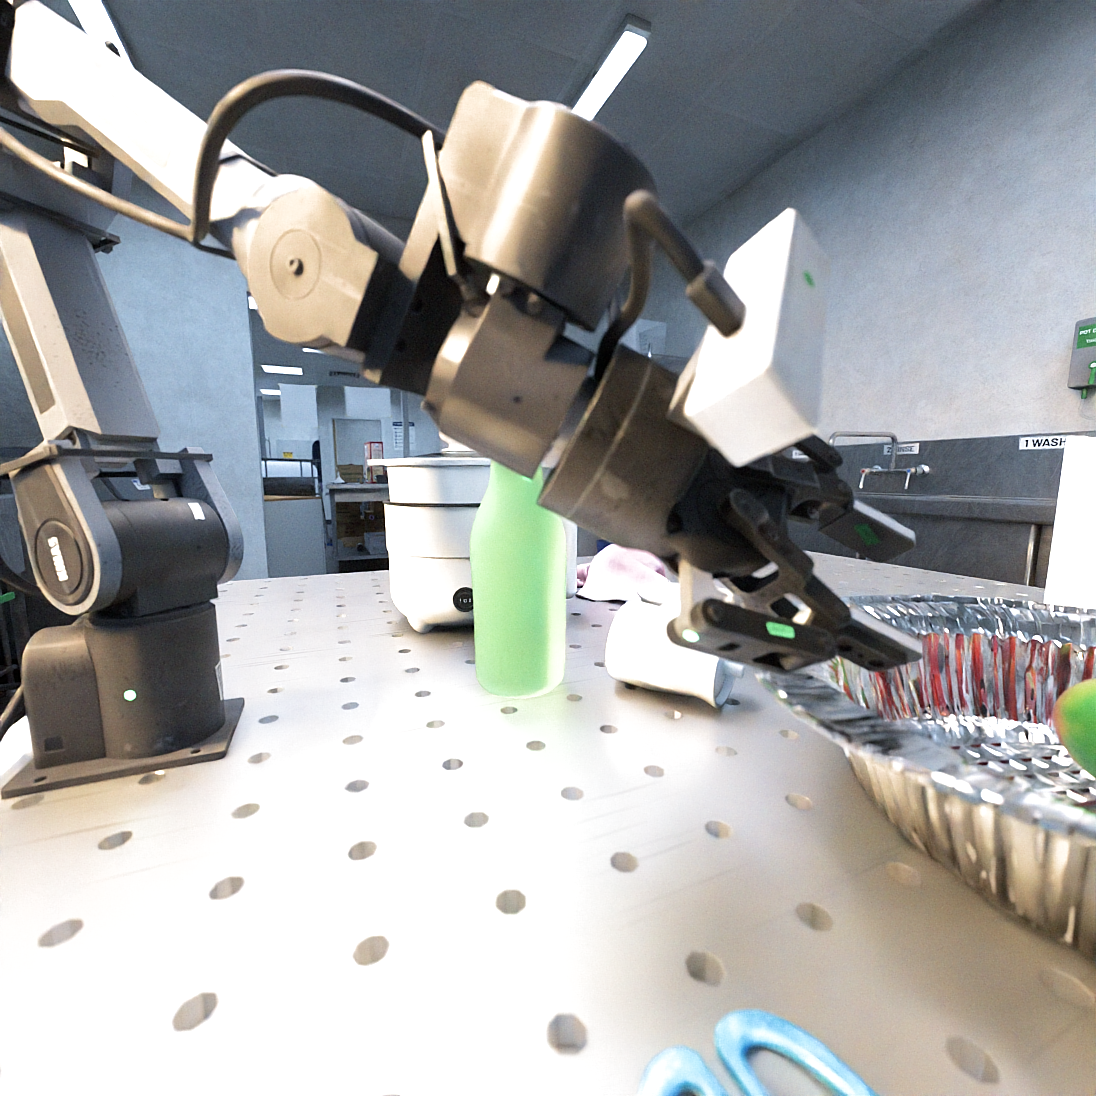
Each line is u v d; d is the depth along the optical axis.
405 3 1.877
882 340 2.334
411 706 0.368
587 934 0.185
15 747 0.318
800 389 0.127
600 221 0.170
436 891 0.204
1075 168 1.714
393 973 0.171
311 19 1.943
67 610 0.272
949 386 2.094
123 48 2.014
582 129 0.160
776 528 0.202
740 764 0.294
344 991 0.165
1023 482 1.858
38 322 0.279
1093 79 1.664
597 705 0.369
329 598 0.691
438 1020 0.156
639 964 0.174
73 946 0.180
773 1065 0.144
